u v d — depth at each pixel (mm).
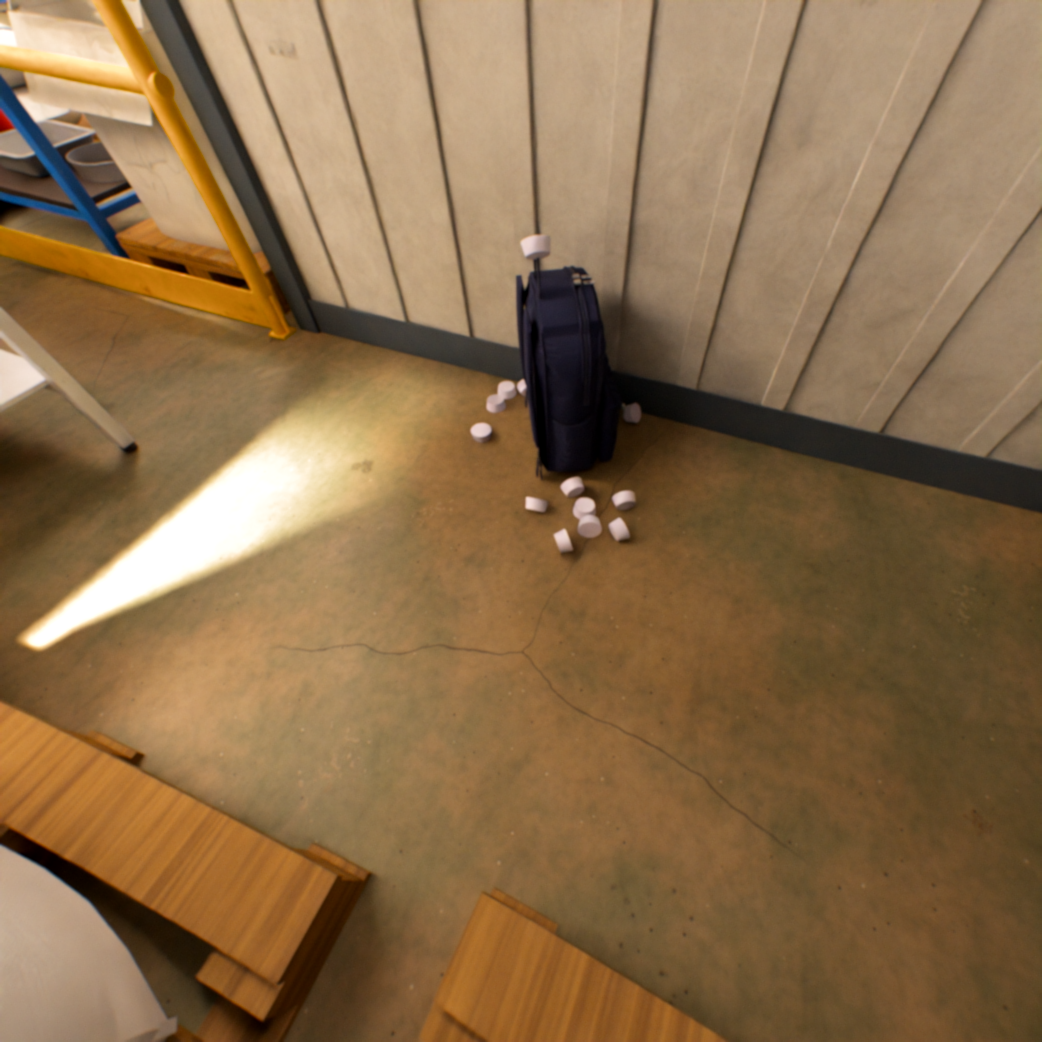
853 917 746
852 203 855
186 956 744
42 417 1428
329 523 1188
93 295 1791
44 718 946
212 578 1109
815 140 823
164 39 1098
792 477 1231
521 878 781
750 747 880
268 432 1372
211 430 1382
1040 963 719
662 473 1249
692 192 942
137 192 1644
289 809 845
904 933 736
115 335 1651
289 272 1468
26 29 1336
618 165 945
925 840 798
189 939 755
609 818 824
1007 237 818
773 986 706
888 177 814
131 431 1388
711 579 1075
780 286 1007
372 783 864
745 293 1043
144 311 1729
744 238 967
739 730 897
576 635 1010
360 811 840
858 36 728
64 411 1441
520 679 962
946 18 683
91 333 1659
